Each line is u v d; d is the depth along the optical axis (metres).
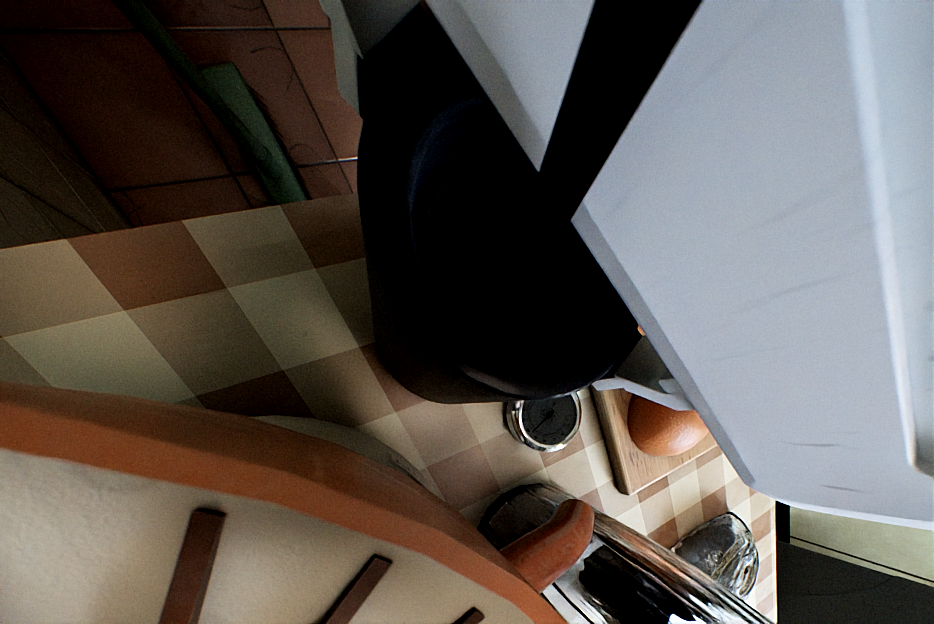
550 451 0.206
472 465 0.200
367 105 0.068
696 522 0.315
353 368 0.160
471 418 0.192
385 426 0.173
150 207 0.579
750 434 0.075
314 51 0.614
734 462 0.091
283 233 0.136
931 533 1.230
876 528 1.381
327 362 0.155
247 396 0.145
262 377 0.146
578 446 0.231
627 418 0.226
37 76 0.498
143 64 0.536
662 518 0.292
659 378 0.096
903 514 0.069
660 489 0.280
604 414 0.221
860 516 0.079
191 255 0.127
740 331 0.054
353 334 0.156
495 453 0.205
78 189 0.469
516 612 0.055
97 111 0.529
